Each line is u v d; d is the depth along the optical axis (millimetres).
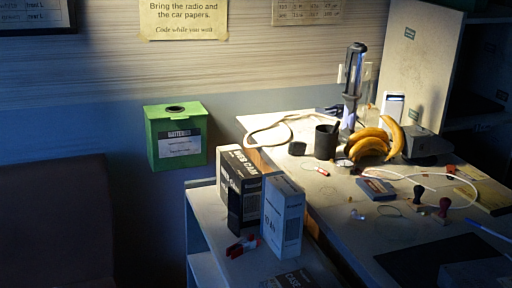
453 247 1171
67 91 1636
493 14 1663
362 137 1572
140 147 1811
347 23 1899
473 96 1993
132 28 1625
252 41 1792
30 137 1656
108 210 1685
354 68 1581
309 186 1417
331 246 1314
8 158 1659
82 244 1684
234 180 1372
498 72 1925
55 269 1675
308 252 1300
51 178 1596
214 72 1790
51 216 1615
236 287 1168
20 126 1630
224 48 1765
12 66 1545
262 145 1644
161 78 1730
